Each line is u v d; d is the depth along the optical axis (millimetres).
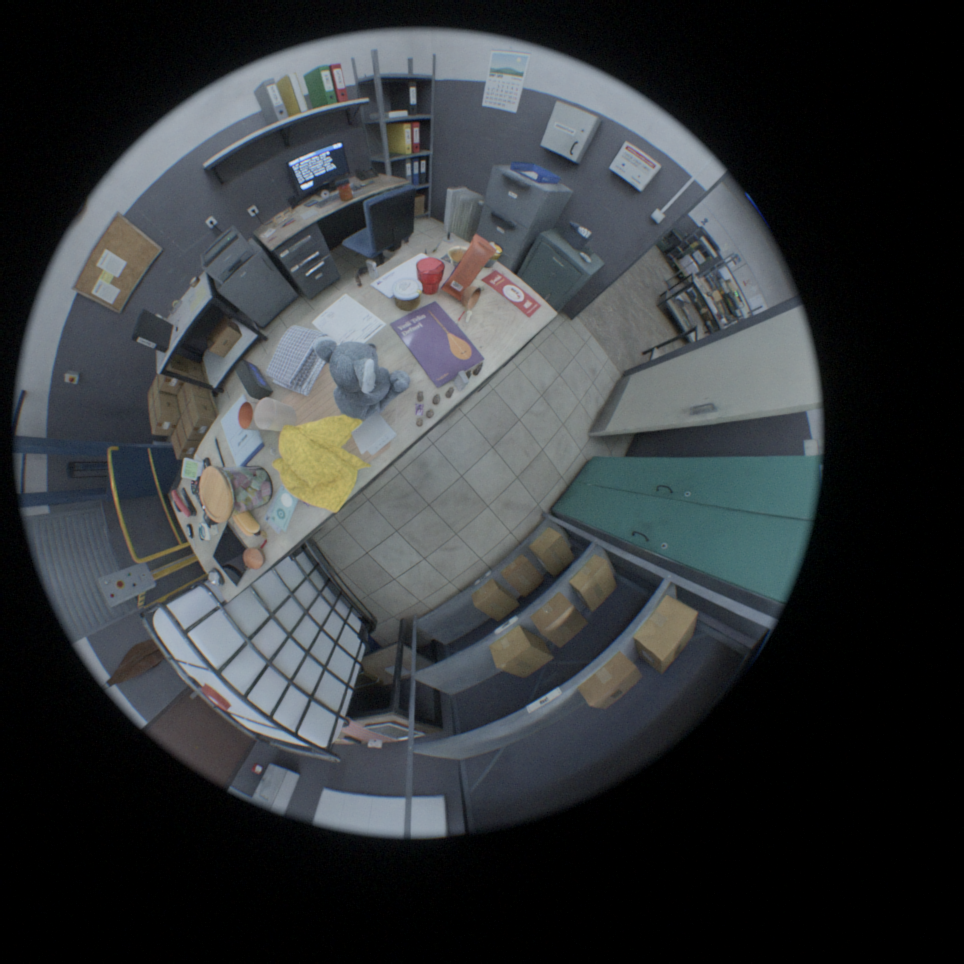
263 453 468
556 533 1107
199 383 1154
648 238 386
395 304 501
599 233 653
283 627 596
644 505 599
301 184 690
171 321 749
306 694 358
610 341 1488
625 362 1466
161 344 645
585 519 918
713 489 260
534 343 1479
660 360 937
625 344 1488
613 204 397
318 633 745
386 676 935
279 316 1544
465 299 447
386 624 1273
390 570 1329
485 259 391
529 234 880
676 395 619
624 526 636
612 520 733
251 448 461
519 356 1468
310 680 455
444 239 524
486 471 1391
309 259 1118
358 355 299
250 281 1010
